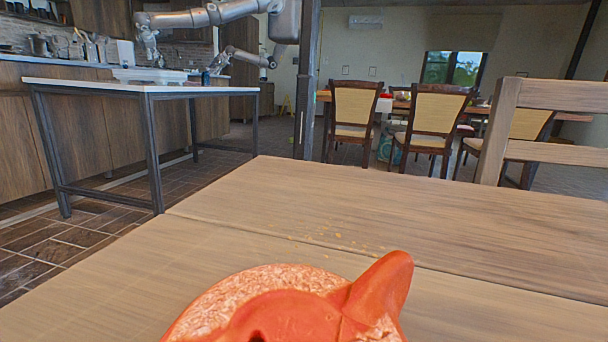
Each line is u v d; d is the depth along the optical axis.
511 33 5.671
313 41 1.521
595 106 0.538
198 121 3.065
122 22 4.724
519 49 5.714
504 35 5.713
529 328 0.110
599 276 0.147
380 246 0.162
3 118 1.415
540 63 5.687
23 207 1.628
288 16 1.434
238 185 0.243
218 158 2.906
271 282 0.082
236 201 0.210
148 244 0.150
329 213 0.200
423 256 0.155
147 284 0.121
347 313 0.072
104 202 1.756
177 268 0.132
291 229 0.175
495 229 0.192
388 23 6.227
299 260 0.144
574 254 0.167
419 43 6.177
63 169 1.736
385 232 0.178
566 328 0.112
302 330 0.070
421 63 6.284
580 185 2.767
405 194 0.247
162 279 0.124
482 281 0.137
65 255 1.229
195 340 0.063
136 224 1.521
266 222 0.181
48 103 1.604
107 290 0.116
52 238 1.347
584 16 5.168
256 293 0.077
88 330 0.098
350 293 0.079
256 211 0.196
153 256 0.140
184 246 0.150
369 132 2.292
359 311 0.072
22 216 1.522
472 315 0.115
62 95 1.683
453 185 0.280
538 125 1.909
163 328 0.100
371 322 0.070
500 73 5.928
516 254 0.163
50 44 3.687
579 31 5.242
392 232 0.179
